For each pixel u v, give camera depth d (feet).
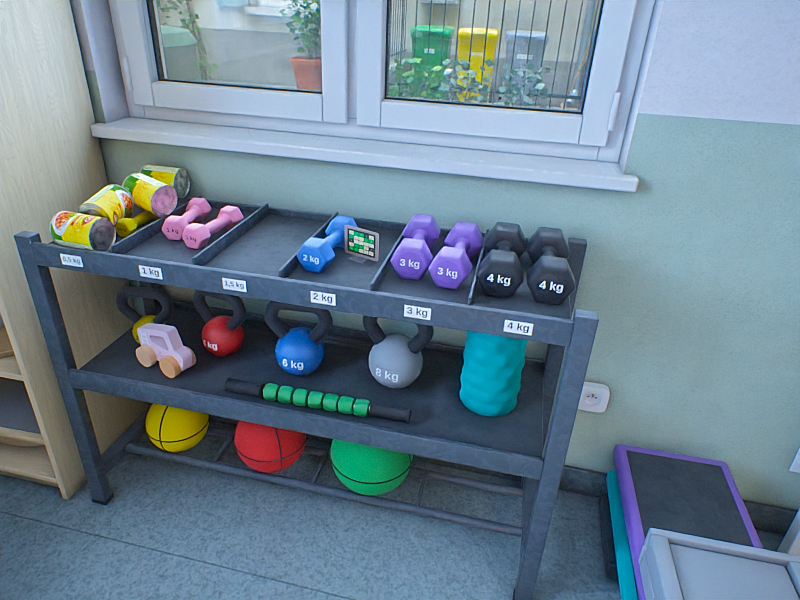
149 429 5.177
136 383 4.382
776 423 4.741
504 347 3.974
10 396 5.727
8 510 5.115
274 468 4.985
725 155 3.916
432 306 3.456
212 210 4.835
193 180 4.981
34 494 5.281
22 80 4.148
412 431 4.094
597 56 4.035
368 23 4.288
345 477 4.731
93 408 5.387
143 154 4.980
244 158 4.771
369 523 5.125
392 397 4.426
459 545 4.957
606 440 5.213
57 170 4.571
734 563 3.577
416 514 5.232
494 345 3.961
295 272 3.850
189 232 4.059
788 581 3.482
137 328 4.798
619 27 3.925
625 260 4.410
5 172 4.118
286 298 3.683
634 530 4.176
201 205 4.533
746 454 4.940
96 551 4.781
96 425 5.463
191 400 4.321
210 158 4.845
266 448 4.870
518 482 5.621
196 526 5.032
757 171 3.915
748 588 3.429
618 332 4.698
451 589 4.591
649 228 4.257
